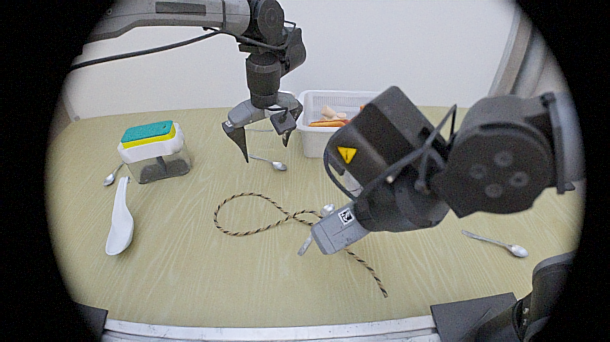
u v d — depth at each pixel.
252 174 0.573
